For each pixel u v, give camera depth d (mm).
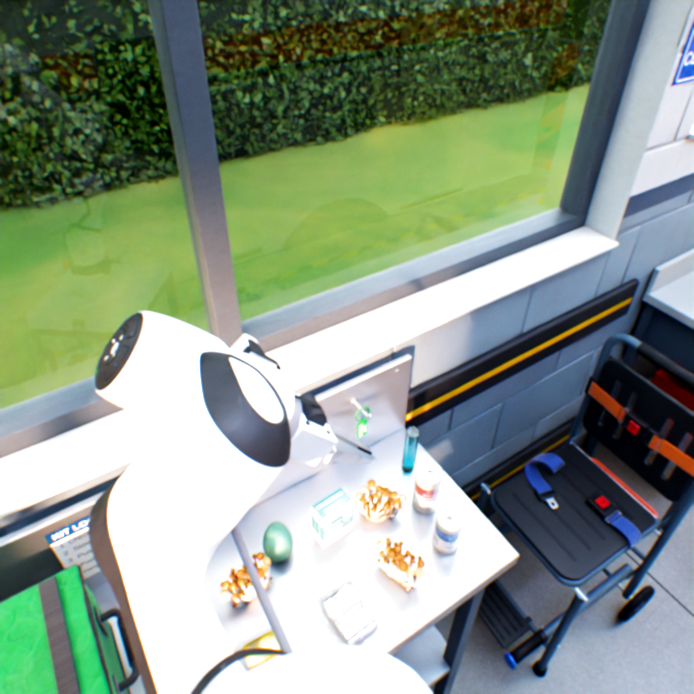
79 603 764
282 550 985
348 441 662
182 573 392
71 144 4272
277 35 4812
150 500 380
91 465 878
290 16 4792
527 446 1892
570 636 1726
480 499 1632
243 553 430
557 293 1448
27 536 826
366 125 5842
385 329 1160
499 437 1725
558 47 6819
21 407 926
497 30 6208
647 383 1435
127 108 4488
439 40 5636
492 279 1314
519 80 6595
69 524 860
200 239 894
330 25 5084
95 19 3983
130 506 386
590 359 1811
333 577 994
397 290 1229
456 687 1613
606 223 1473
